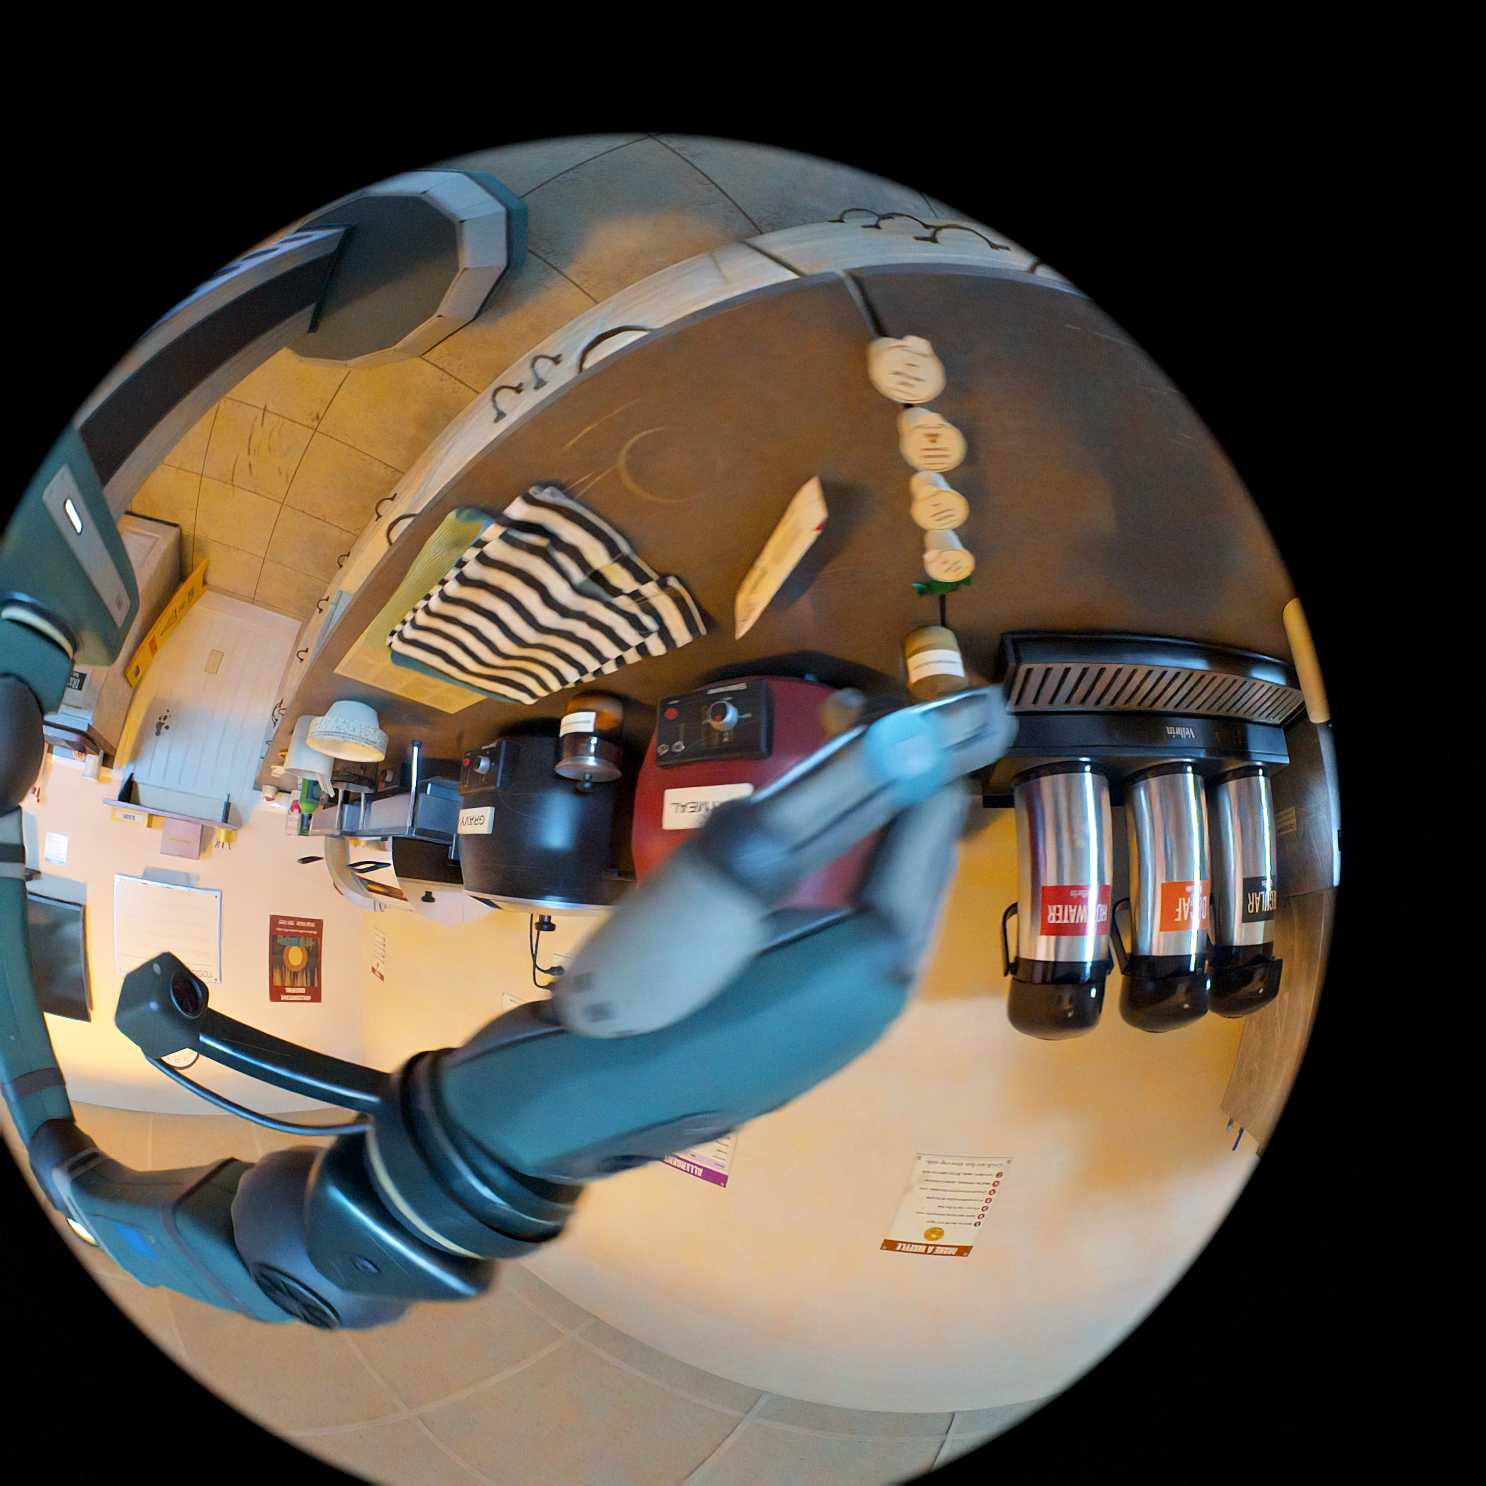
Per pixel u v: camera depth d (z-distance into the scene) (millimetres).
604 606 336
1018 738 343
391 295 199
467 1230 60
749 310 85
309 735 544
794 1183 601
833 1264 493
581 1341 632
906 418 118
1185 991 151
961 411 101
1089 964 265
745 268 137
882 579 267
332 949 1820
